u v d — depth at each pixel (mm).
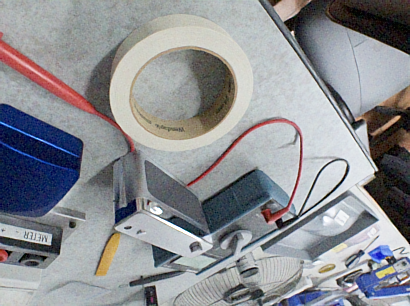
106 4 144
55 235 251
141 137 190
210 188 300
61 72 164
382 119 1663
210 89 206
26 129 166
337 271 1061
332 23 587
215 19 168
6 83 158
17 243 219
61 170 171
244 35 181
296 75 218
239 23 174
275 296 722
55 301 414
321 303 1145
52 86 158
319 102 249
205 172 274
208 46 155
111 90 158
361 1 392
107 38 158
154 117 208
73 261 335
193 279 500
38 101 173
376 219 621
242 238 292
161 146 201
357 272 1156
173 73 187
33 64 148
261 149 275
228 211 286
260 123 245
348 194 462
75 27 148
